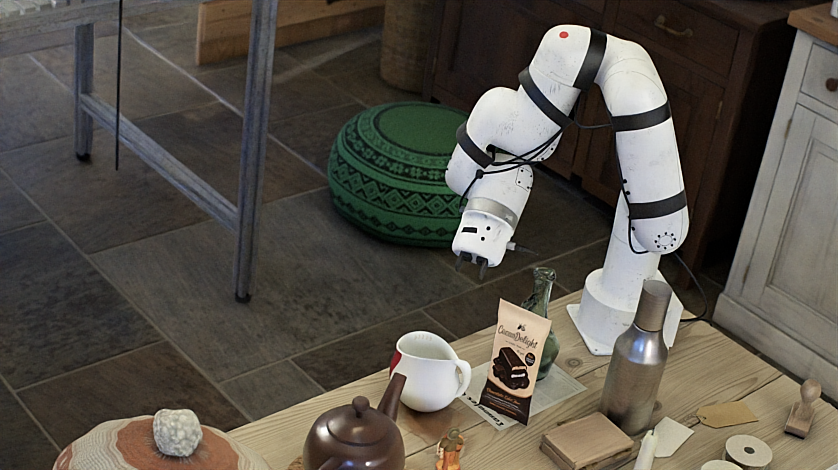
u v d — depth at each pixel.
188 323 3.170
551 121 1.791
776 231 3.271
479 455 1.719
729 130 3.354
